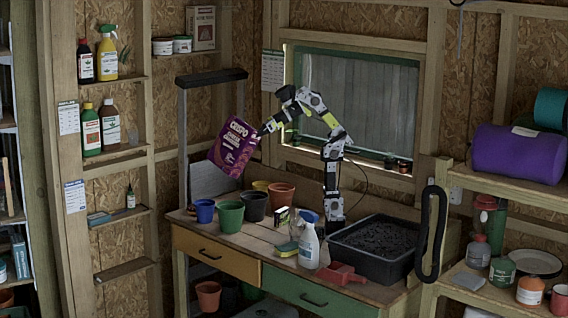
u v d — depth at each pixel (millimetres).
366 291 2179
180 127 2865
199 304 2980
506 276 1991
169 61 3106
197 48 3117
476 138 1893
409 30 2520
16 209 2803
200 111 3338
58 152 2627
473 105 2391
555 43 2109
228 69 3052
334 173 2568
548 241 2274
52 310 2985
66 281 2794
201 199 2816
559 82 2129
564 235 2150
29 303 3617
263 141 3123
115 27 2734
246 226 2750
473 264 2143
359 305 2187
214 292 3029
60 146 2628
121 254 3114
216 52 3179
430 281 2045
